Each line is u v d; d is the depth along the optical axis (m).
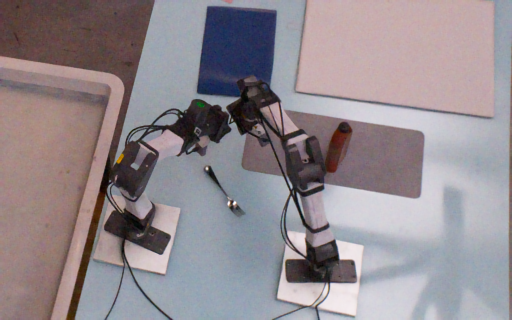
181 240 3.133
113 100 3.424
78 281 3.783
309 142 2.800
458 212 3.153
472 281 3.031
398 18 3.552
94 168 3.283
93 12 4.750
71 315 3.713
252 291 3.035
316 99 3.395
